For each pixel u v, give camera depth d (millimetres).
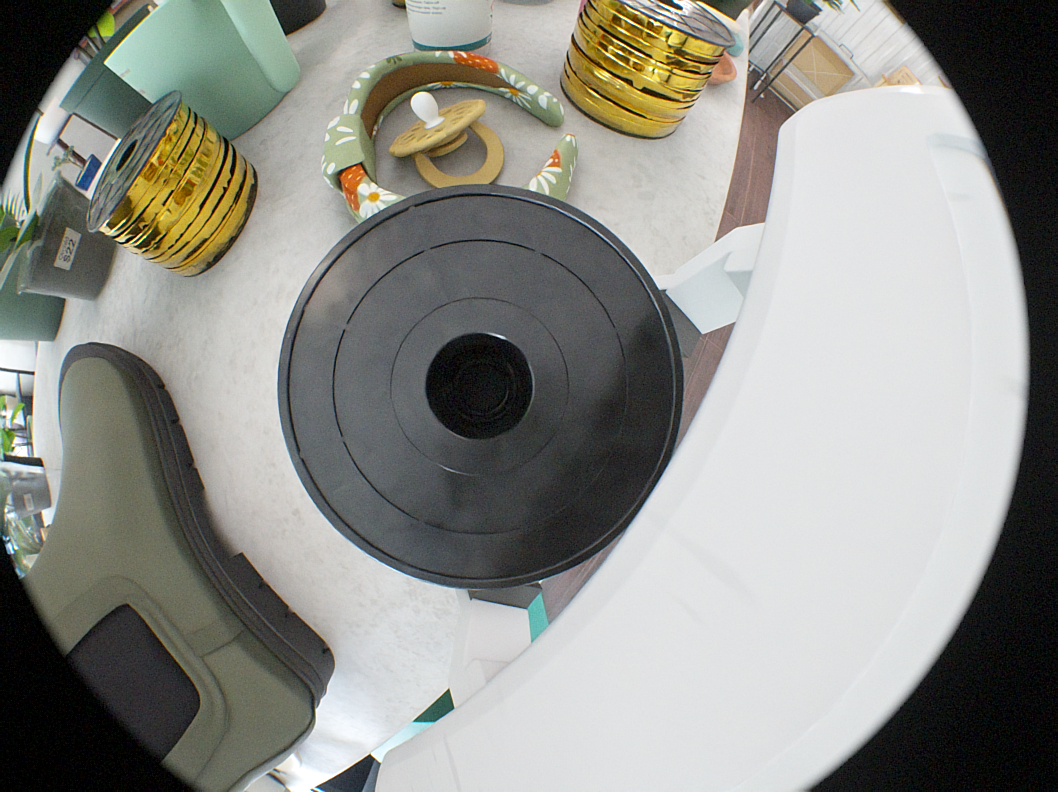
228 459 137
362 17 170
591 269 65
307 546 137
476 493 60
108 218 59
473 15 121
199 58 69
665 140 168
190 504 114
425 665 133
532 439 61
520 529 59
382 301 62
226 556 118
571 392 63
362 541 57
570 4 183
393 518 59
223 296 145
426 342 61
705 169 168
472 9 115
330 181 121
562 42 174
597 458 62
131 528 66
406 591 138
